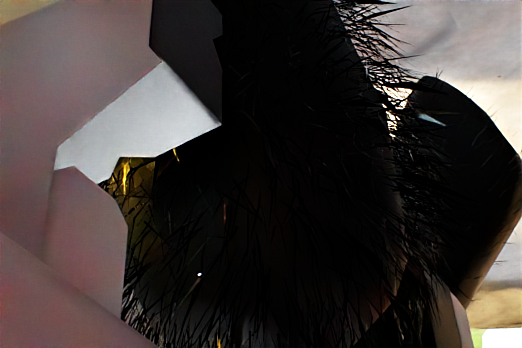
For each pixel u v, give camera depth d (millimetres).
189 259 81
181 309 82
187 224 77
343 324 77
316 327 80
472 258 233
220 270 80
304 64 89
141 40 62
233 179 78
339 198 83
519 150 361
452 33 295
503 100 330
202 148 82
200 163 81
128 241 88
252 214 80
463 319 112
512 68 313
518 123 344
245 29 90
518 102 331
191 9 72
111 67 55
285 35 90
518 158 259
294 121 84
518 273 467
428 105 256
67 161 71
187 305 82
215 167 81
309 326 79
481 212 241
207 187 80
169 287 81
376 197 81
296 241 77
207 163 81
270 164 77
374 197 86
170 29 67
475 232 237
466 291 228
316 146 84
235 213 76
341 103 88
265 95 79
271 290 80
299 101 85
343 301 81
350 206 83
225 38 88
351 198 77
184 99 67
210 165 81
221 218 80
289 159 82
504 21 291
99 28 56
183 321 78
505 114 338
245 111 79
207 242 80
